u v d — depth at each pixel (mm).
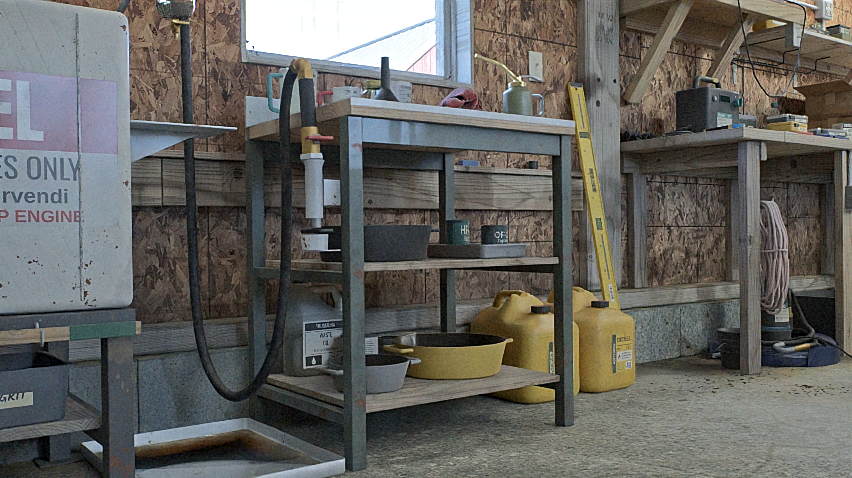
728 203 3988
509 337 2655
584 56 3345
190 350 2318
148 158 2294
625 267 3565
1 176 1436
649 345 3479
